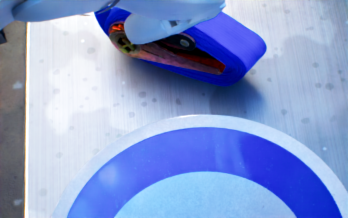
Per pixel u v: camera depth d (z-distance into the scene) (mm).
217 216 631
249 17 759
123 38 709
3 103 1788
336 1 763
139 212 624
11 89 1805
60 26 767
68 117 717
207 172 630
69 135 708
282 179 613
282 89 719
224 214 630
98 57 747
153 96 723
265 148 615
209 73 713
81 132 709
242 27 688
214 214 631
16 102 1787
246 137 618
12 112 1775
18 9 437
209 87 724
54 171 691
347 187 669
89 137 706
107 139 704
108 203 613
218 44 678
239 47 682
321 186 594
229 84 713
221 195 630
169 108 716
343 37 742
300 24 752
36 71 743
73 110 720
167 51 700
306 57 734
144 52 714
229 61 688
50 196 680
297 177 606
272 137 613
